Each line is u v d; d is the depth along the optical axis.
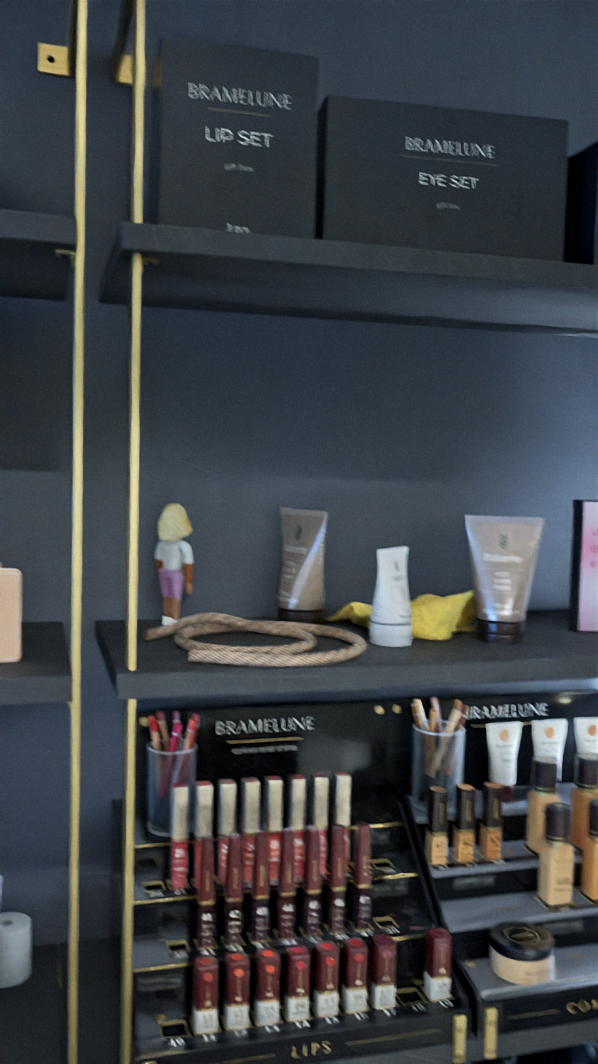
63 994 0.963
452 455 1.157
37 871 1.055
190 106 0.853
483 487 1.171
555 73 1.159
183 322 1.056
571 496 1.206
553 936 1.015
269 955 0.877
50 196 1.008
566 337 1.188
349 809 1.012
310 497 1.111
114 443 1.045
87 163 1.016
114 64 0.983
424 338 1.136
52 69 0.996
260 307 1.029
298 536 1.025
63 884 1.064
